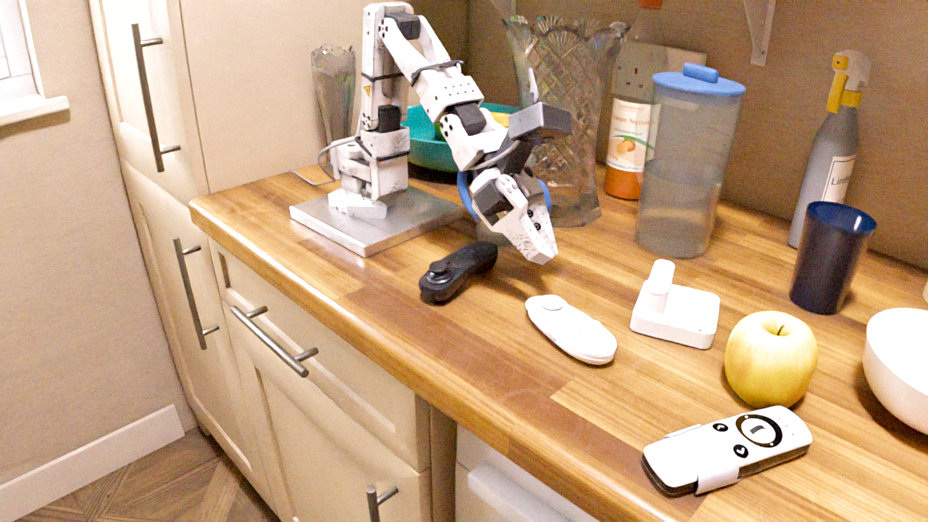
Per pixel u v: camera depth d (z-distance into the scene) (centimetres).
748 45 74.2
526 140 52.0
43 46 100.9
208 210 78.7
